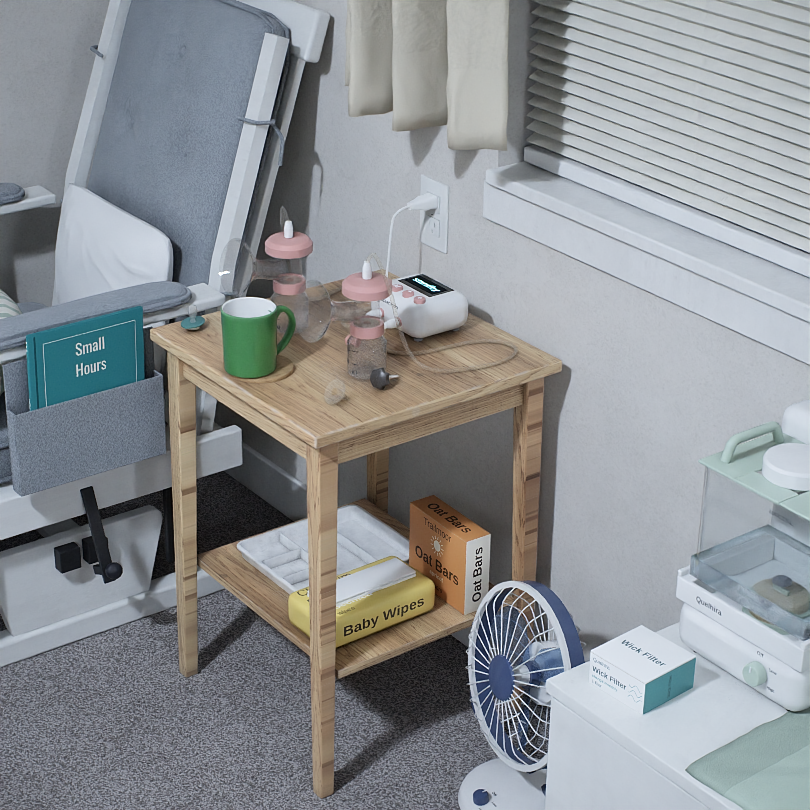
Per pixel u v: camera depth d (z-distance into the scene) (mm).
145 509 3186
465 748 2917
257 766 2867
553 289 2763
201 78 3125
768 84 2376
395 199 3037
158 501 3628
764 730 2075
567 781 2193
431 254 2993
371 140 3050
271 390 2639
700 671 2190
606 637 2870
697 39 2475
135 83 3273
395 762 2881
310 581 2655
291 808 2775
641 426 2678
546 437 2867
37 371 2823
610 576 2824
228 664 3120
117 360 2908
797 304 2334
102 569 3032
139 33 3288
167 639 3186
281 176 3306
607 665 2133
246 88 3056
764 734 2069
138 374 2945
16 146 3533
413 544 2943
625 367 2674
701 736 2073
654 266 2554
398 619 2826
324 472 2565
